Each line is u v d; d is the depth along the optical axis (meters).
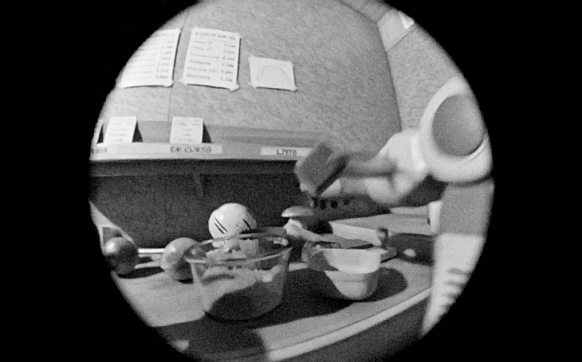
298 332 0.165
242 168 0.535
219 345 0.145
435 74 0.781
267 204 0.696
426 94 0.848
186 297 0.234
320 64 0.862
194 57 0.653
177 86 0.626
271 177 0.713
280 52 0.792
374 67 1.001
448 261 0.085
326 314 0.192
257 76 0.735
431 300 0.091
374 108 0.953
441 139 0.092
